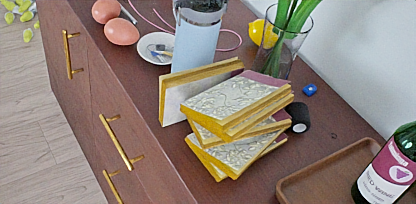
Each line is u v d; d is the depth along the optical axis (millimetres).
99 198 1533
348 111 901
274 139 746
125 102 892
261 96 672
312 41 986
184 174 720
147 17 1011
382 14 802
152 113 803
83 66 1123
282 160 777
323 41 956
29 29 2058
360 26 855
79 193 1533
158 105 819
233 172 682
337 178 764
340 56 926
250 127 675
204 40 715
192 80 733
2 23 2102
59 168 1590
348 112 899
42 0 1323
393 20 786
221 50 969
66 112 1611
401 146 689
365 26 844
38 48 2021
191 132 786
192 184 708
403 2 757
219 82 776
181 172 721
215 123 631
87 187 1555
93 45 924
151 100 825
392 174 637
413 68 782
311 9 734
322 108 894
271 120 712
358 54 882
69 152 1646
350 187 755
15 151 1609
